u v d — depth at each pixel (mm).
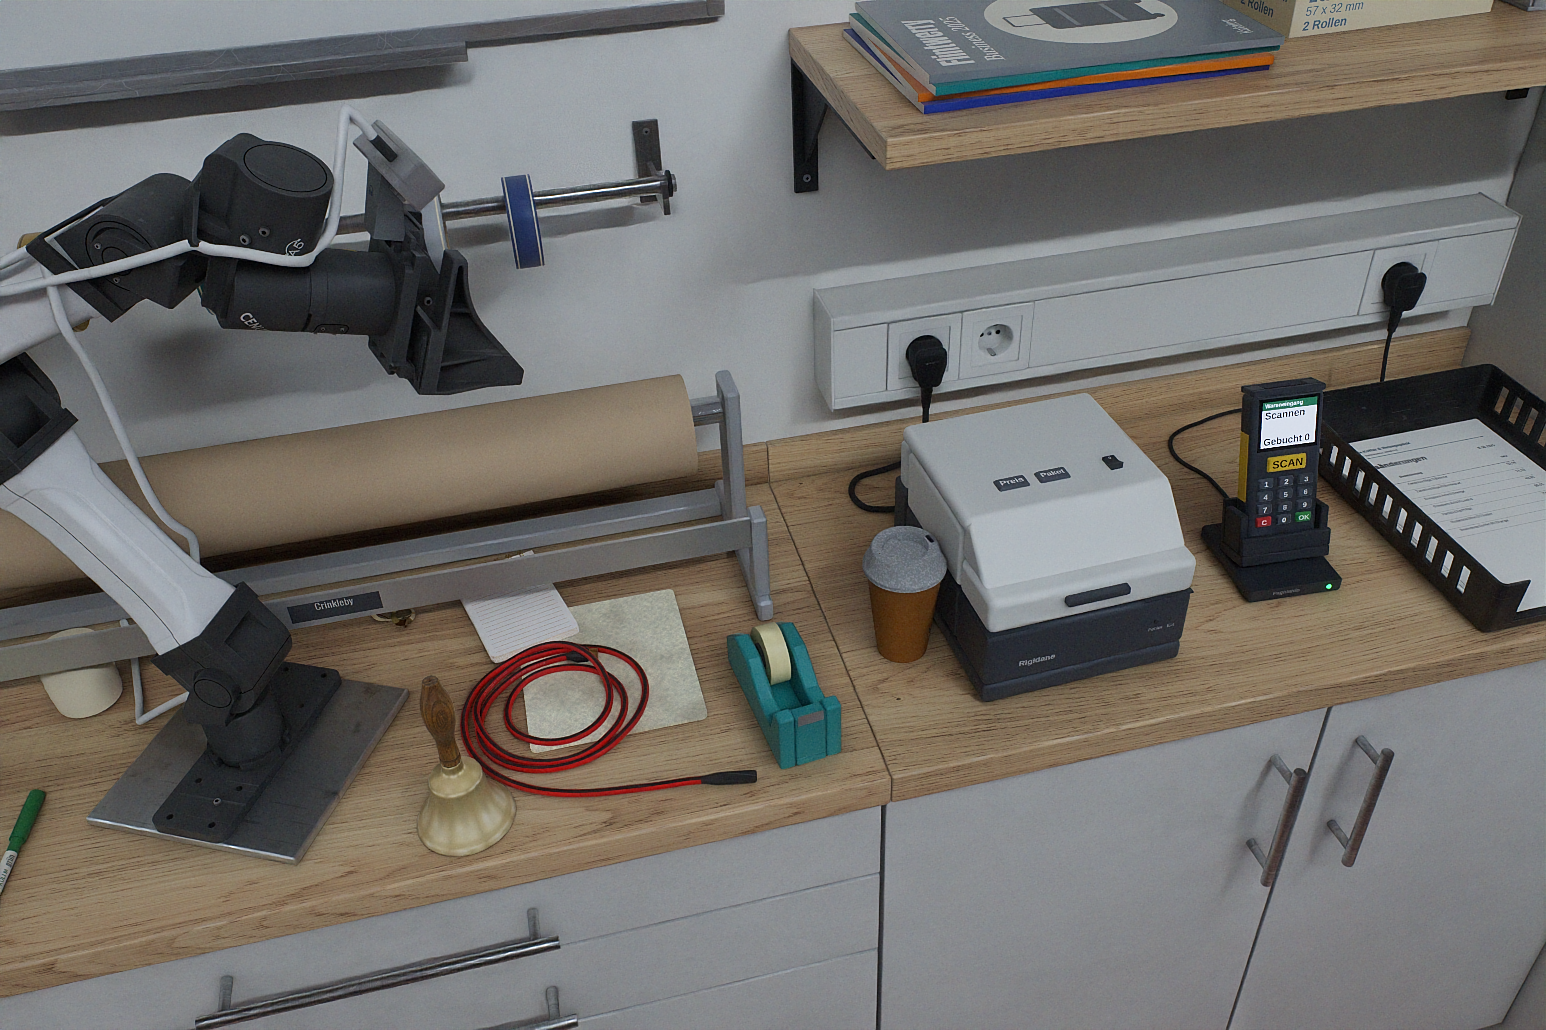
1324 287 1413
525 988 1178
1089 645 1152
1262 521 1263
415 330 885
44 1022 1049
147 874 1043
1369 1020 1642
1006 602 1092
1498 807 1412
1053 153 1316
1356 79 1009
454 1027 1186
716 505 1392
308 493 1158
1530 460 1426
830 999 1311
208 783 1093
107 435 1245
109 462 1163
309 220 784
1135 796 1235
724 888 1164
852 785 1094
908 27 1066
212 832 1051
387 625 1280
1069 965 1386
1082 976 1406
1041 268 1358
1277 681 1176
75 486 964
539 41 1129
